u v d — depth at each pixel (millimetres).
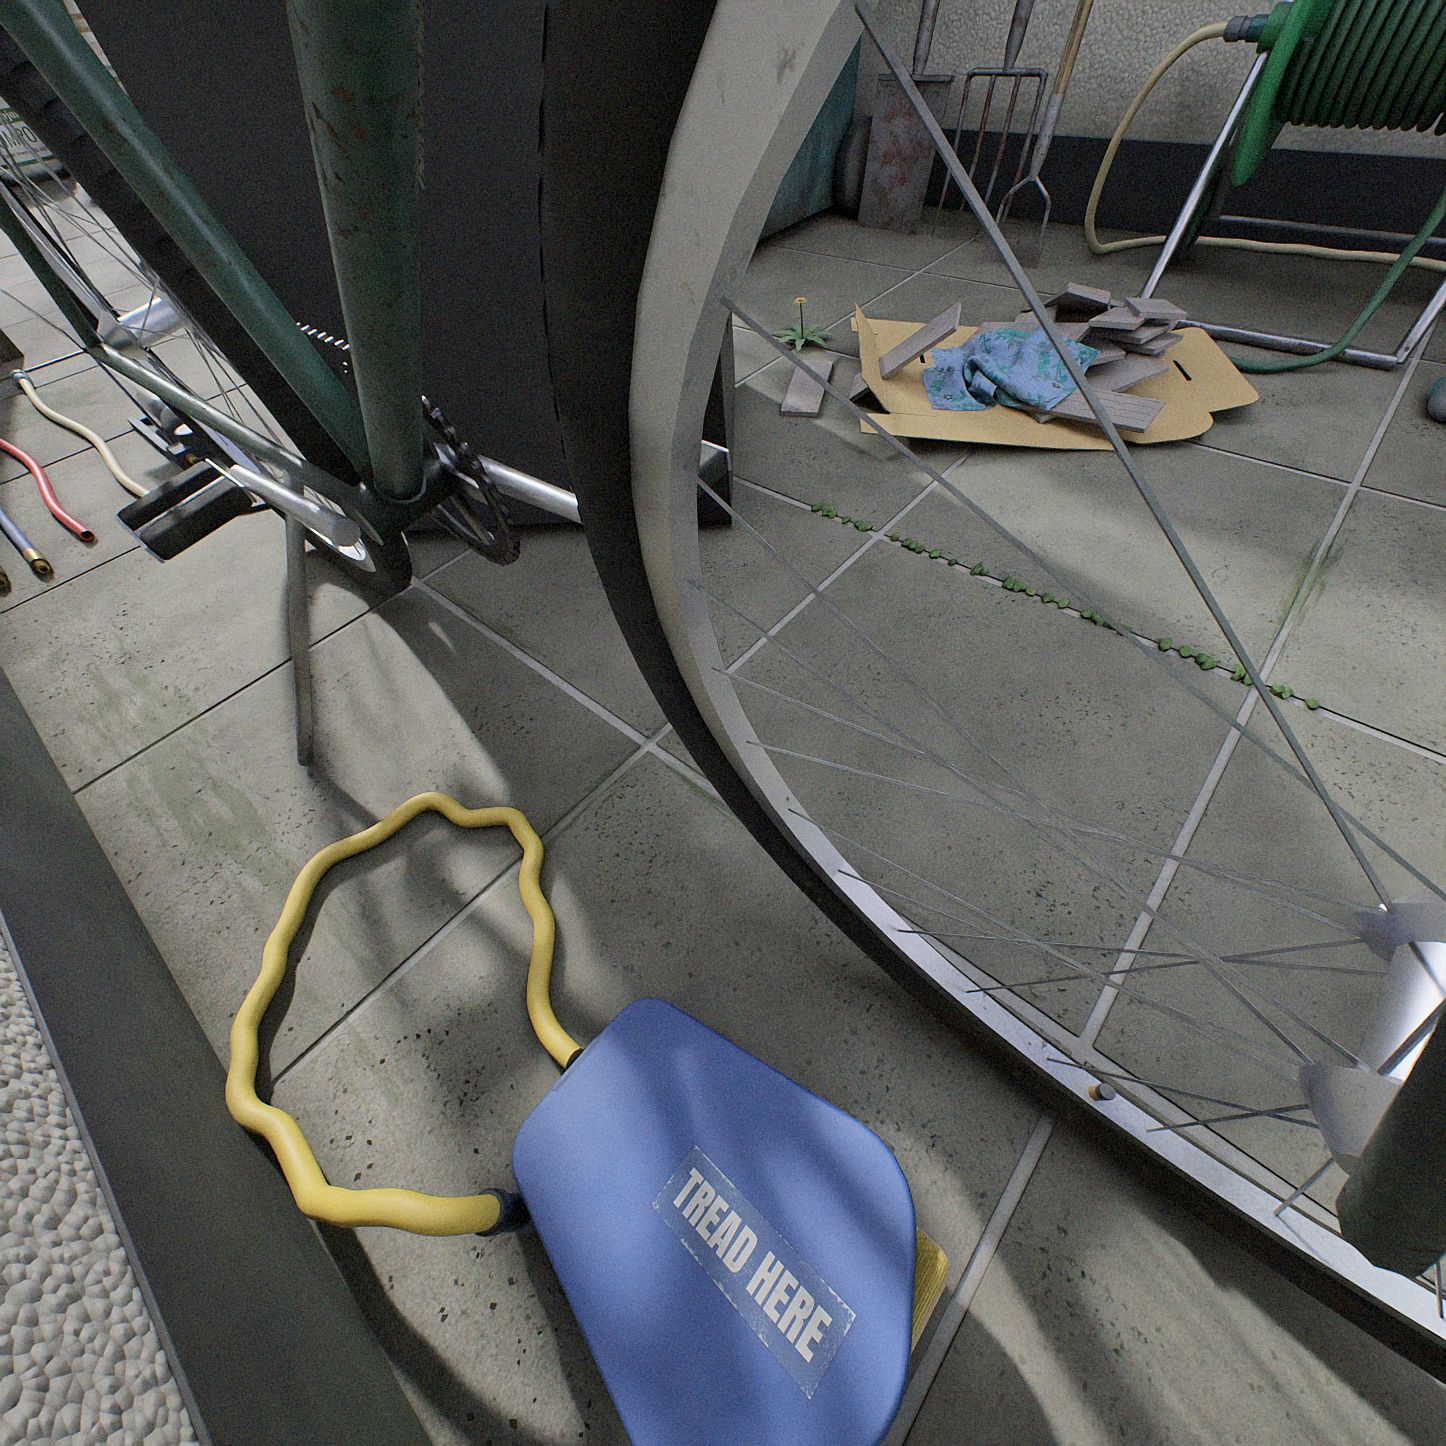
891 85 1502
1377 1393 356
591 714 710
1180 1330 377
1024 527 854
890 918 440
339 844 610
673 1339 336
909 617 766
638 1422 317
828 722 677
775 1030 495
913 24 1540
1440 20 863
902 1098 460
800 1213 360
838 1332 321
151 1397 266
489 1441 370
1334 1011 473
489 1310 406
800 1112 397
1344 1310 338
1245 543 800
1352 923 510
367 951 560
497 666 769
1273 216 1351
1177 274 1335
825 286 1449
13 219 494
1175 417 966
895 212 1627
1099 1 1325
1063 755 629
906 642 740
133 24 529
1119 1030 476
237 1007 538
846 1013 498
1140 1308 384
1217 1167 374
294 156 593
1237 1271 391
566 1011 516
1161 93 1348
